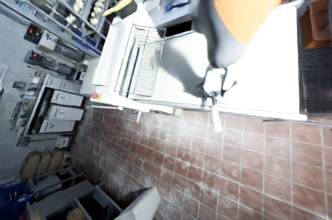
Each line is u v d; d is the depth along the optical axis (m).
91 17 1.223
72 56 2.467
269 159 0.924
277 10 0.415
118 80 0.562
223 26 0.165
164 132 1.491
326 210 0.732
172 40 0.649
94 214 1.430
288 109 0.332
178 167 1.285
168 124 1.489
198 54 0.537
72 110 2.408
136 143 1.690
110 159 1.895
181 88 0.539
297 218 0.783
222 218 0.984
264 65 0.390
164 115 1.557
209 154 1.157
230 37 0.176
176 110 1.109
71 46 1.207
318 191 0.766
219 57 0.220
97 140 2.218
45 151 2.444
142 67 0.728
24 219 1.220
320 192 0.761
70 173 2.079
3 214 1.304
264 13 0.142
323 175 0.771
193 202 1.125
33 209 1.305
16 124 1.988
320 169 0.784
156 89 0.619
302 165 0.829
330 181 0.751
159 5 0.791
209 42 0.213
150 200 1.152
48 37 2.142
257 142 0.989
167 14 0.760
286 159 0.876
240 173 0.996
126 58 0.597
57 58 2.673
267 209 0.863
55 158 2.446
